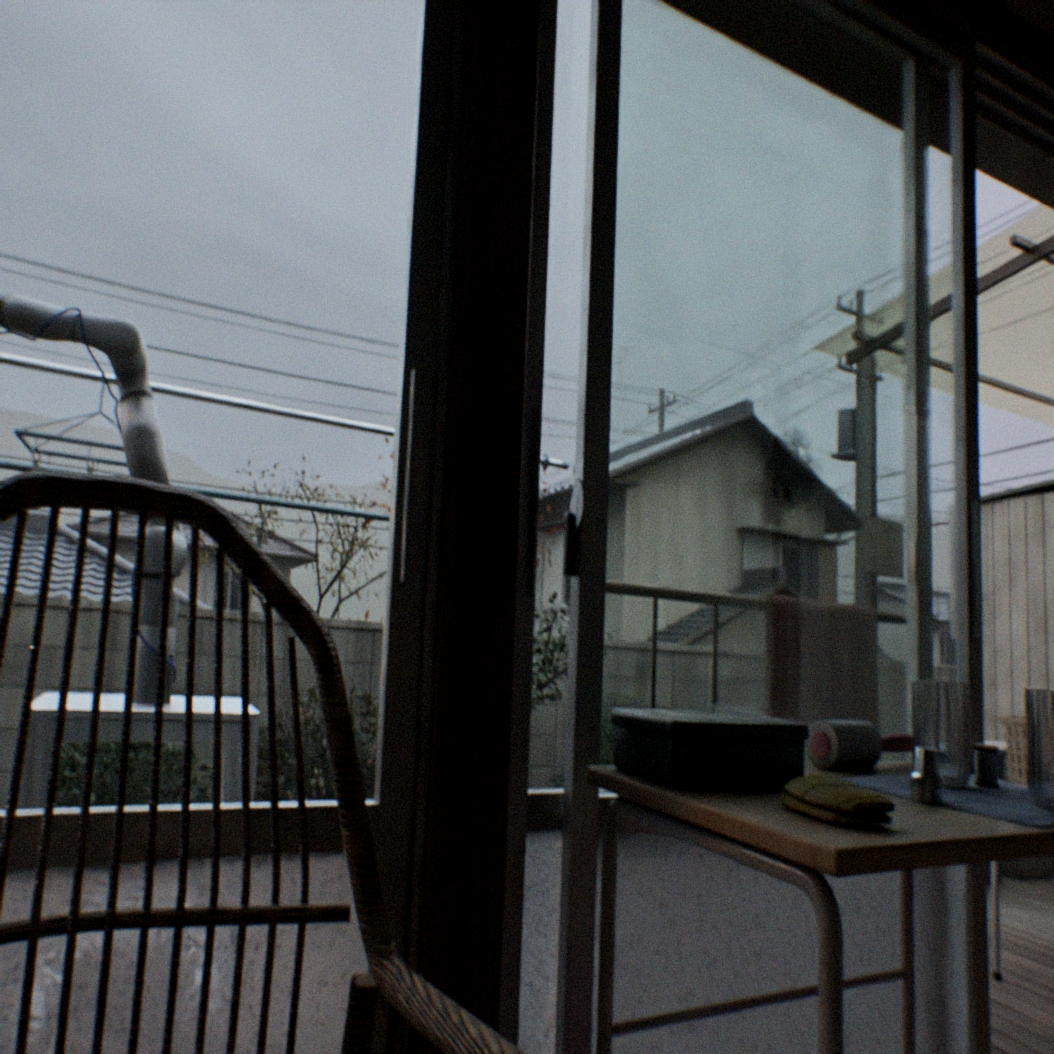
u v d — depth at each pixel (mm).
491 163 930
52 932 627
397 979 613
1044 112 1632
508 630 900
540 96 981
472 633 880
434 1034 538
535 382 1005
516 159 947
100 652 675
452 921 846
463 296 902
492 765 880
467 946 852
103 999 626
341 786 710
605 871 872
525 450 938
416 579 877
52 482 684
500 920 872
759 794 775
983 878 1300
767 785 831
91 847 715
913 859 599
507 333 925
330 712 730
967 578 1334
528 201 950
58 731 646
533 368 1005
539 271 1019
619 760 877
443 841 848
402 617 866
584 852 953
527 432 941
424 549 883
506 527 908
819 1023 581
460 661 871
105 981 628
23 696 640
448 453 882
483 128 928
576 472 1004
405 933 844
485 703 881
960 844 626
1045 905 3410
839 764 987
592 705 972
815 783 688
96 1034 619
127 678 681
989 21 1433
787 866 622
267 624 734
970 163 1415
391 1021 662
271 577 749
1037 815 754
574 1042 930
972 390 1374
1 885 608
